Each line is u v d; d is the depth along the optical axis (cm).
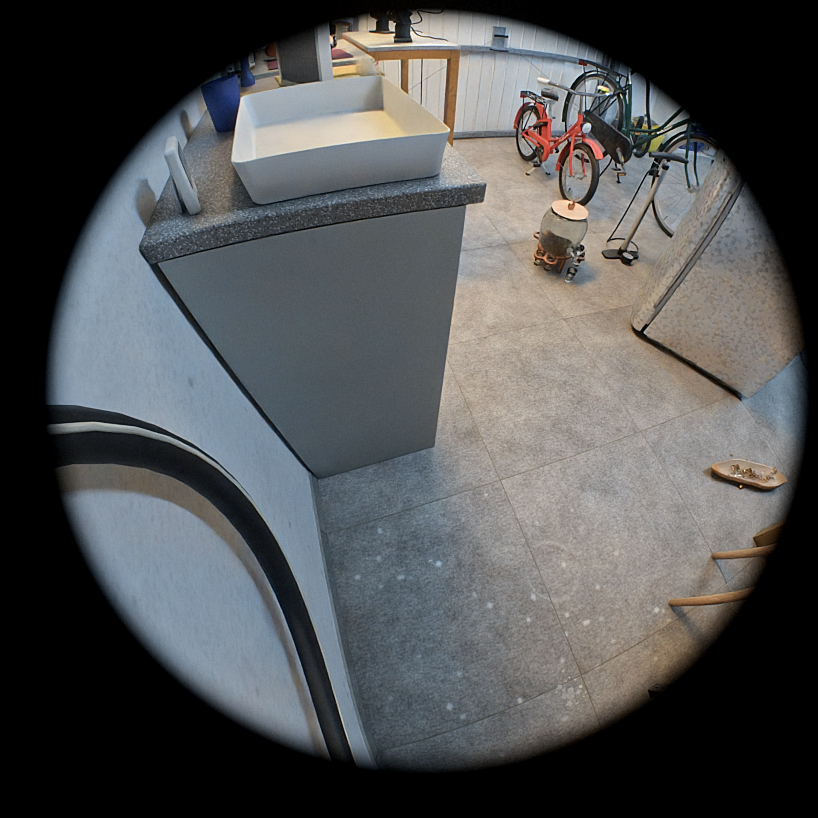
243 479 53.4
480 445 119.8
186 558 31.9
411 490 110.4
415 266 51.5
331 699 43.9
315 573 80.0
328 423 82.6
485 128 271.4
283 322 52.4
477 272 171.6
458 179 43.5
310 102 55.8
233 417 55.9
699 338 130.7
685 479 114.4
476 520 105.8
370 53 98.1
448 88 115.4
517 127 242.5
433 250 50.0
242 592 41.5
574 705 77.9
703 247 109.2
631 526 105.4
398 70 216.4
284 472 78.3
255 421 67.0
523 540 102.9
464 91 241.7
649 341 150.5
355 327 58.3
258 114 54.1
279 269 44.5
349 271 48.5
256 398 65.8
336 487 110.1
